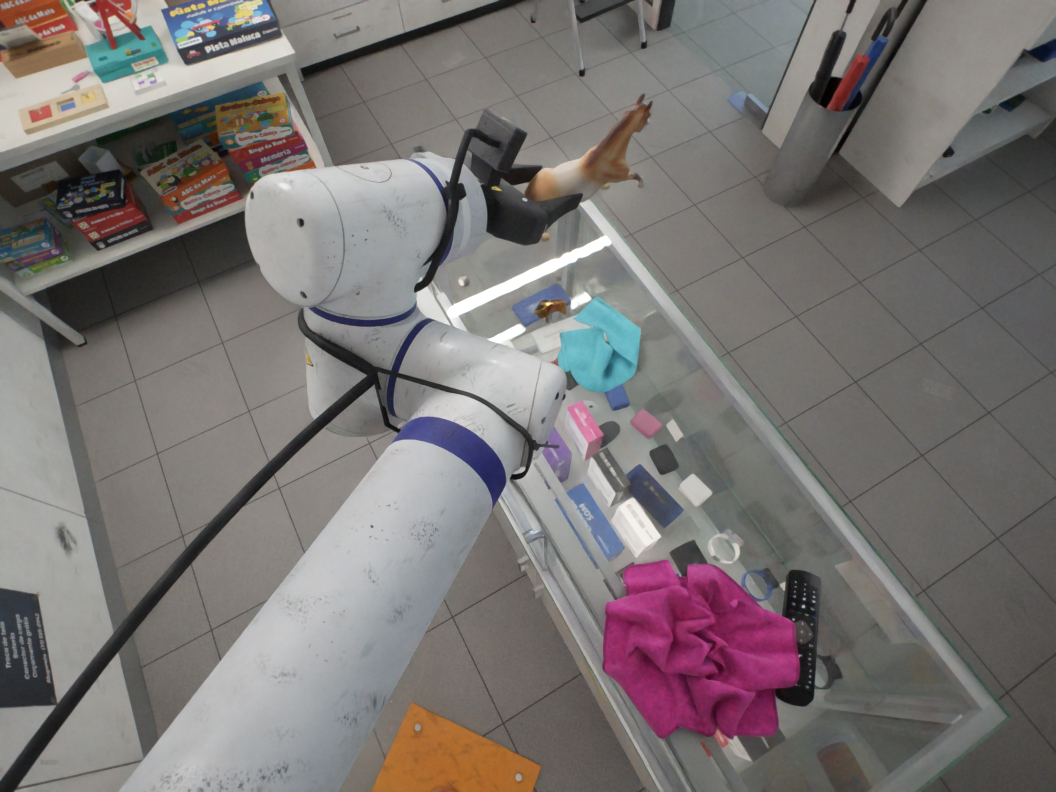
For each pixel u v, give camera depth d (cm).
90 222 196.1
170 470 203.6
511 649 178.4
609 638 86.7
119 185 195.6
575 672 175.6
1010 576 187.1
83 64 175.1
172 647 178.9
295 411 213.2
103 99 166.0
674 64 296.3
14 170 204.8
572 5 271.9
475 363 49.3
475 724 169.8
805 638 84.7
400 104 284.1
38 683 136.4
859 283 237.1
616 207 255.1
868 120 248.4
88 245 206.5
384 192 45.0
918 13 218.3
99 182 195.2
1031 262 241.4
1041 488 199.7
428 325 51.8
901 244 245.7
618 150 66.3
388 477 40.5
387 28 290.2
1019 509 196.6
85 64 175.1
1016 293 234.7
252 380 218.8
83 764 137.5
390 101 285.1
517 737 168.3
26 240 192.3
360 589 34.5
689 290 235.8
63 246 201.3
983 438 207.7
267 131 198.7
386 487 39.8
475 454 43.4
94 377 219.6
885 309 231.6
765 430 102.2
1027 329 227.3
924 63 218.1
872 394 215.4
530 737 168.3
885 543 191.8
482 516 43.4
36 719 131.2
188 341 226.3
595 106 283.0
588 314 111.5
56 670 143.7
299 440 42.6
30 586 149.2
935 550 190.8
